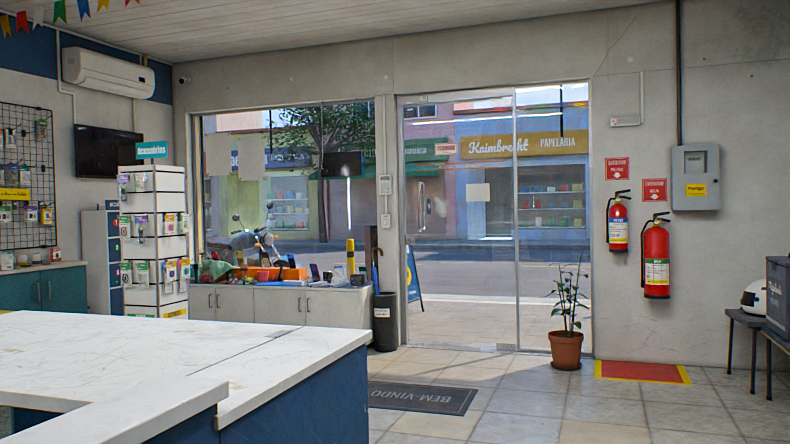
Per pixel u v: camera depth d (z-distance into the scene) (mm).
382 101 5033
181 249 3501
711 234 4210
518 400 3611
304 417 1053
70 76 4564
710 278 4221
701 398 3576
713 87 4178
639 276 4381
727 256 4180
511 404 3542
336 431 1178
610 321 4460
